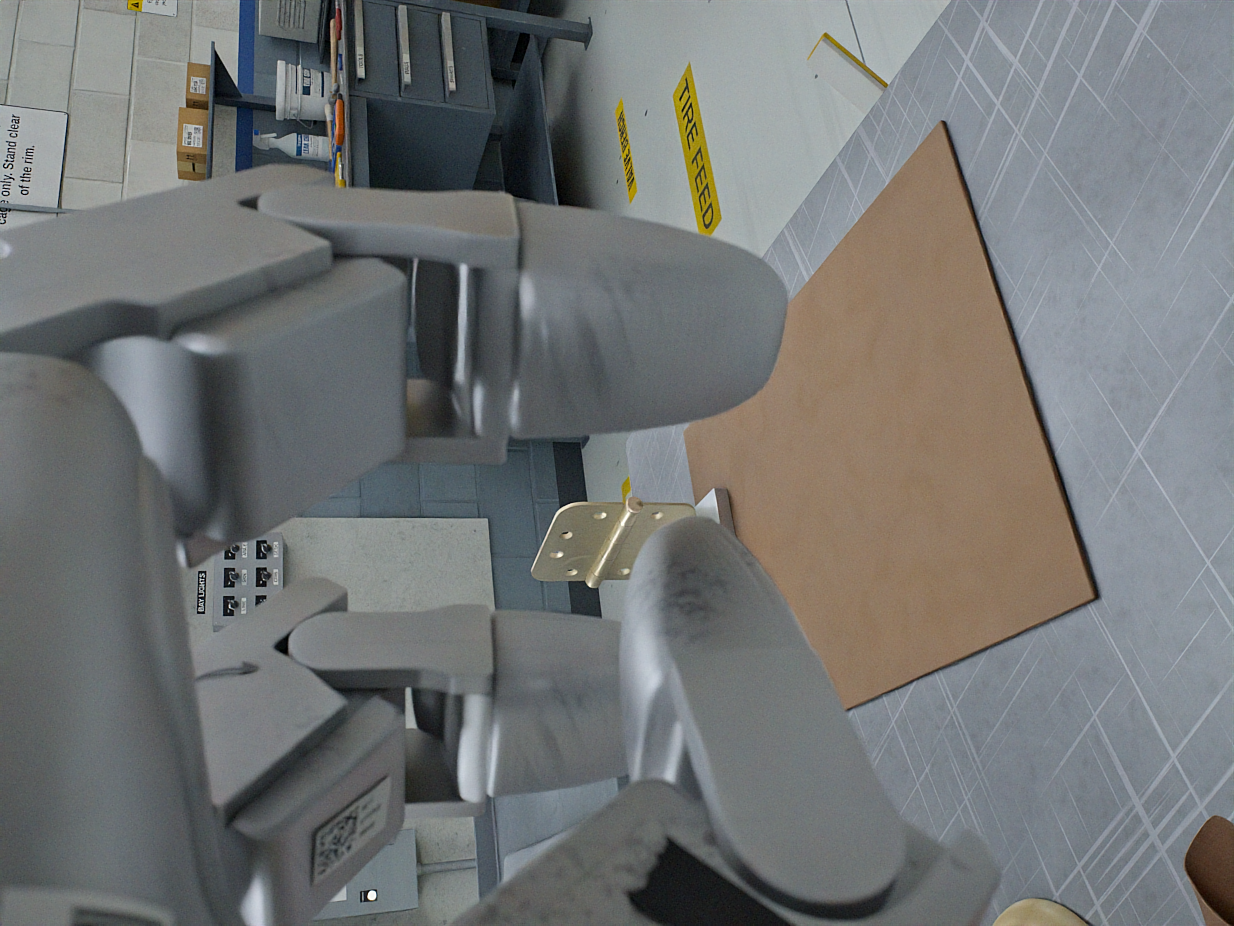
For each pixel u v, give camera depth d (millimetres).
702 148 2932
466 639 137
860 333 542
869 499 531
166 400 88
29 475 59
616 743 141
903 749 505
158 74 4014
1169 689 362
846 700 547
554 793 1216
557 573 768
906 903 76
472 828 3195
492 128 4321
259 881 115
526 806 1329
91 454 63
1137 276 379
